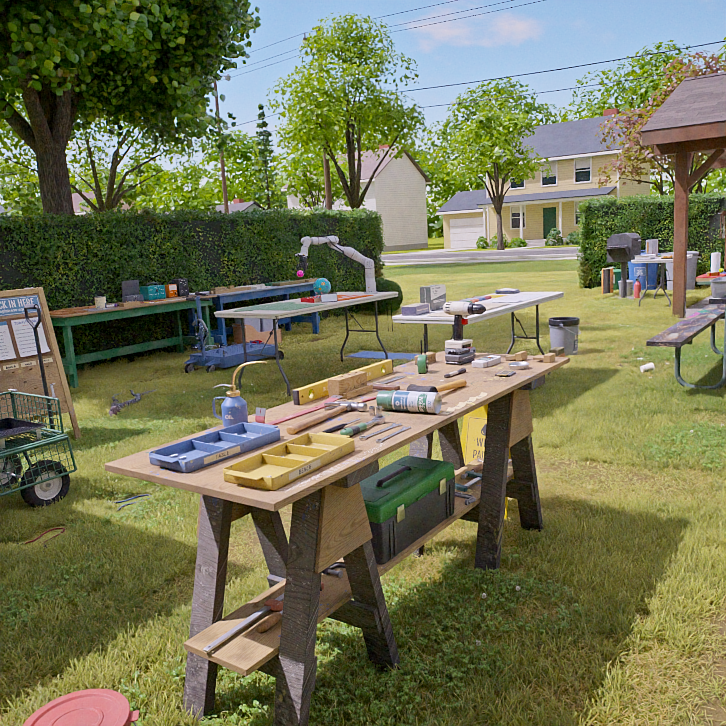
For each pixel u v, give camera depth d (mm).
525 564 2687
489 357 2918
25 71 6253
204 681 1965
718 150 8570
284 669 1804
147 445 4545
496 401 2732
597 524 3011
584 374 6004
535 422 4613
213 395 6098
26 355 4783
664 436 4156
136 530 3306
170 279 8668
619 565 2650
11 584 2807
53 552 3035
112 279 8005
